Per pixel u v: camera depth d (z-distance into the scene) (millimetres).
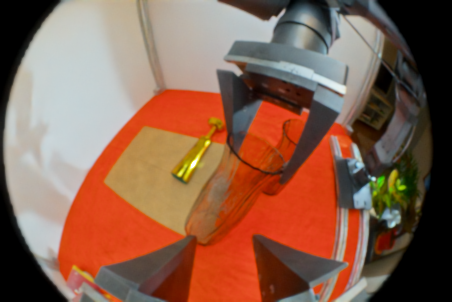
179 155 422
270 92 115
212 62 535
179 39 474
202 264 228
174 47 513
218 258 237
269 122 505
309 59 61
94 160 421
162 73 658
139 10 320
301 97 77
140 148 449
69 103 251
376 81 978
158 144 456
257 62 84
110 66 373
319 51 68
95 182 361
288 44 72
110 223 275
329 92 56
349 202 239
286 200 315
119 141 487
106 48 309
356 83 312
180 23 405
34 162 116
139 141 472
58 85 176
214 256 241
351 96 367
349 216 239
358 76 285
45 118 157
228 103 121
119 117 518
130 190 346
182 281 52
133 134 507
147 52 522
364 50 184
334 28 54
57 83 168
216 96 639
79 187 340
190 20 388
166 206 319
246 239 263
